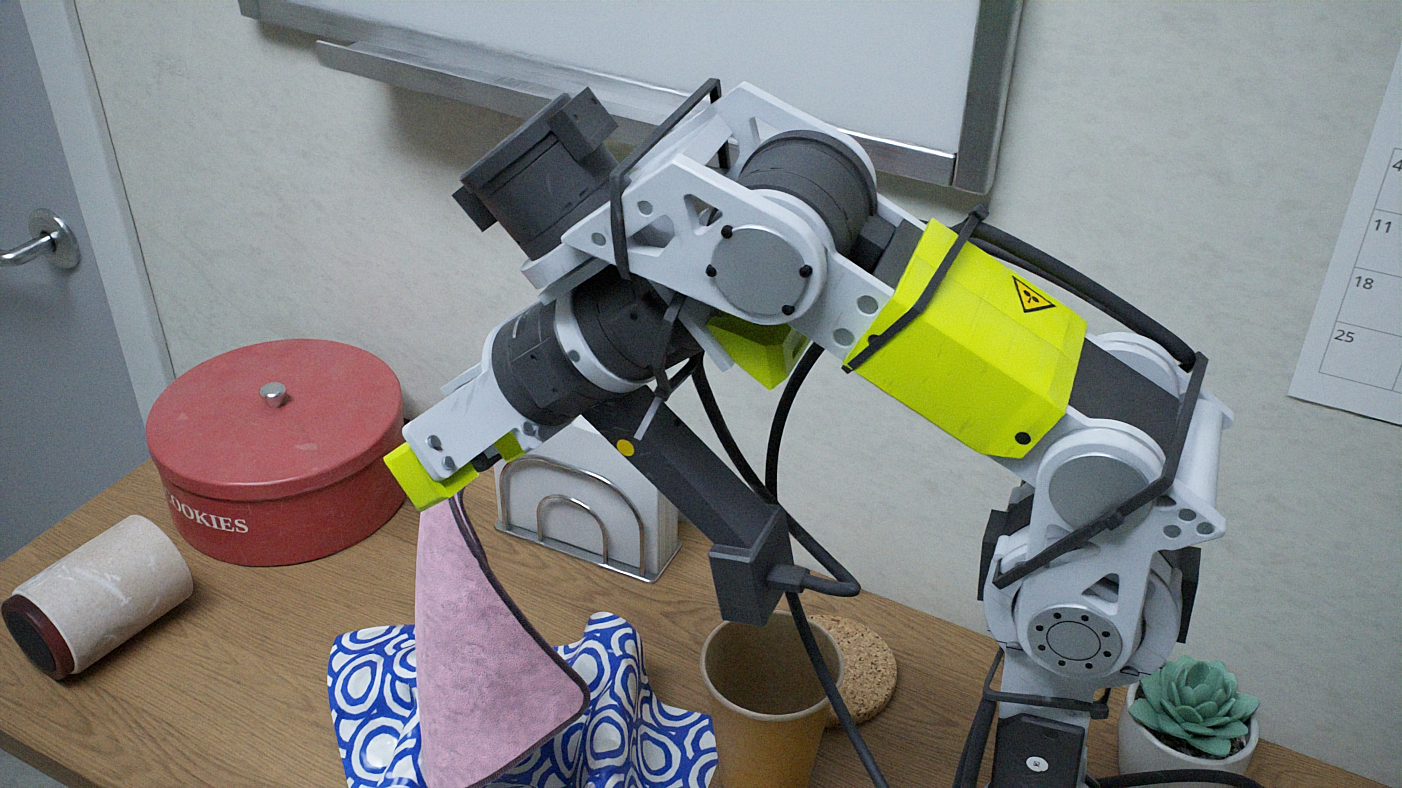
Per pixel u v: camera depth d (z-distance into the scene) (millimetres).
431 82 888
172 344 1320
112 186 1208
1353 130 681
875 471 958
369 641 909
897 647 969
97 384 1437
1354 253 711
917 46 758
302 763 875
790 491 1010
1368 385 745
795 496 1010
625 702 848
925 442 922
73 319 1391
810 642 700
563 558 1041
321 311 1176
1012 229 804
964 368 478
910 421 919
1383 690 846
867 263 507
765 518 607
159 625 975
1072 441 474
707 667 821
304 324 1198
